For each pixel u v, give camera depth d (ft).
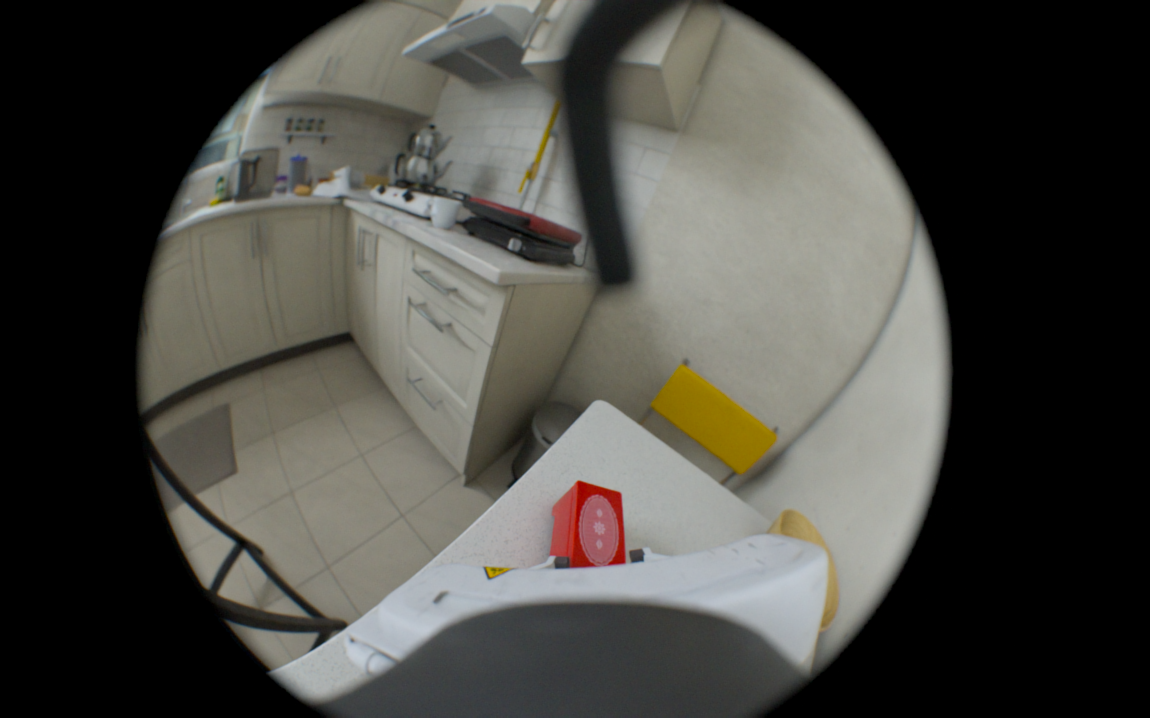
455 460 2.773
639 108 1.513
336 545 1.800
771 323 1.810
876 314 1.044
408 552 2.126
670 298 2.335
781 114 0.925
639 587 0.253
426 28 1.465
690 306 2.242
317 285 3.037
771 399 1.985
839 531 0.781
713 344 2.218
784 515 0.852
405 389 2.963
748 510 1.089
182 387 1.273
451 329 1.939
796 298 1.591
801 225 1.336
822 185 1.028
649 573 0.287
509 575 0.343
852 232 0.996
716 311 2.105
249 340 2.336
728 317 2.052
